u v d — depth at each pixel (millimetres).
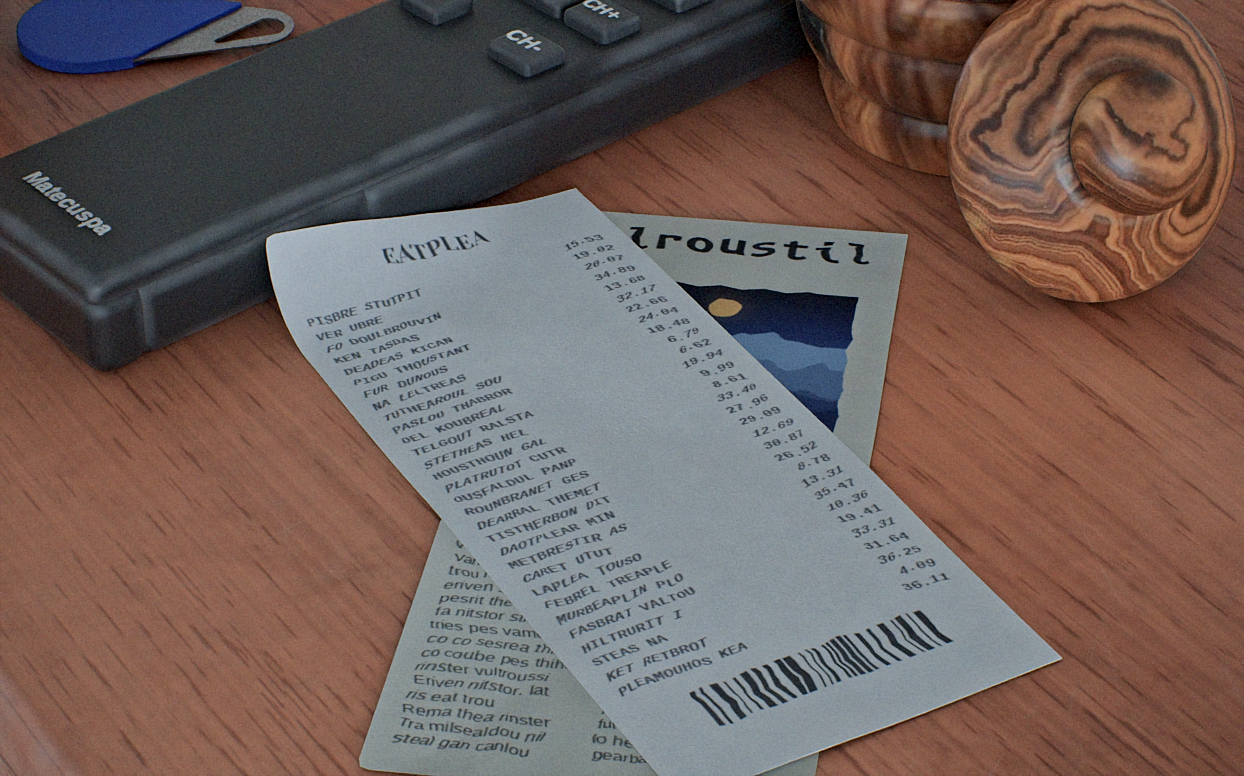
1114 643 508
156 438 556
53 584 523
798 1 626
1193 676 501
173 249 568
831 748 489
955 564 524
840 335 579
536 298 589
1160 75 563
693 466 546
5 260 582
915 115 614
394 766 486
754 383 566
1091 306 586
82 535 534
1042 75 568
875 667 503
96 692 501
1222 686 499
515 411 560
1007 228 573
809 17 621
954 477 544
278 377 571
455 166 605
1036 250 574
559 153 622
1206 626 511
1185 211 579
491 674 503
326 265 588
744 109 646
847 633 509
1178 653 506
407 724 493
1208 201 583
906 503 539
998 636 509
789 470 545
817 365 571
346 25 633
